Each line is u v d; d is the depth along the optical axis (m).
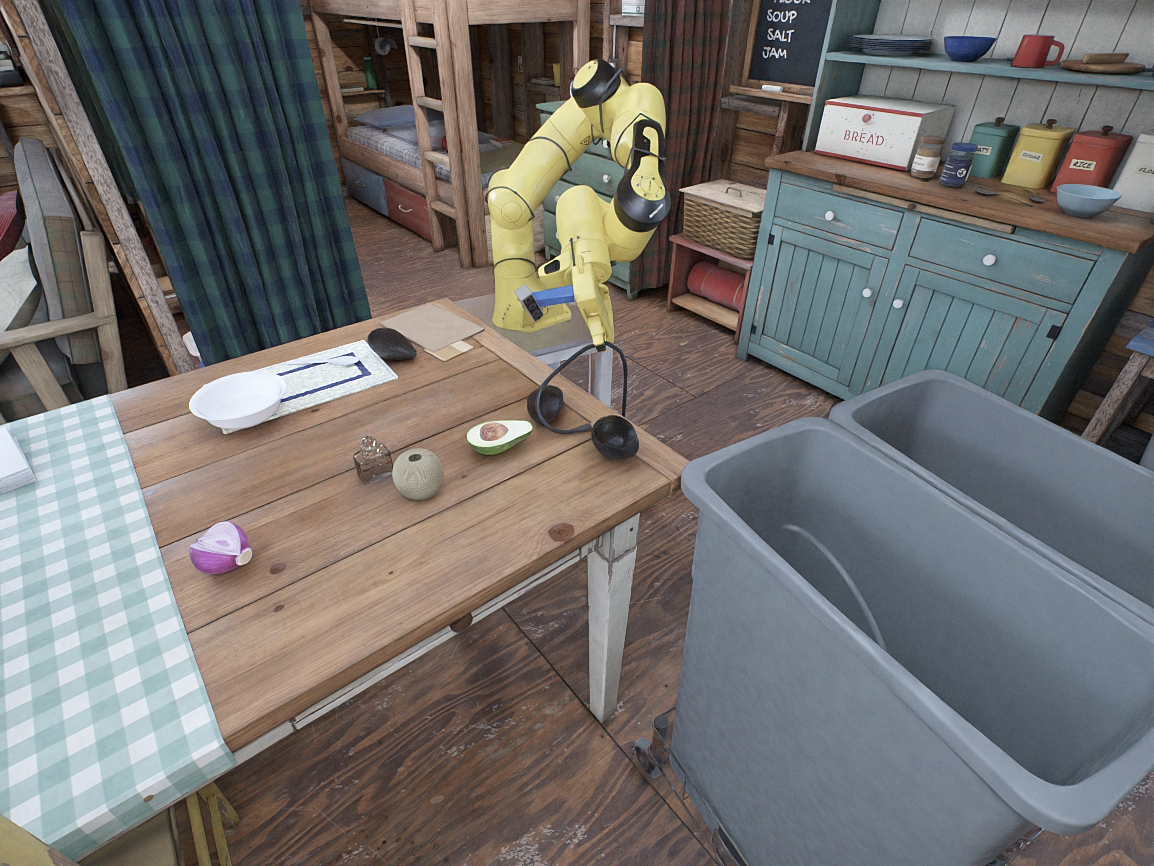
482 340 1.367
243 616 0.774
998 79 2.050
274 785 1.319
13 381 1.858
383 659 0.751
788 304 2.500
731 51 2.820
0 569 0.833
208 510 0.928
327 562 0.846
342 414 1.134
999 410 0.947
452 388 1.206
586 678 1.523
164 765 0.626
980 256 1.881
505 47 4.211
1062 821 0.474
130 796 0.606
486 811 1.279
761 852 0.979
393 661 0.859
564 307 1.766
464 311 1.486
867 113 2.151
